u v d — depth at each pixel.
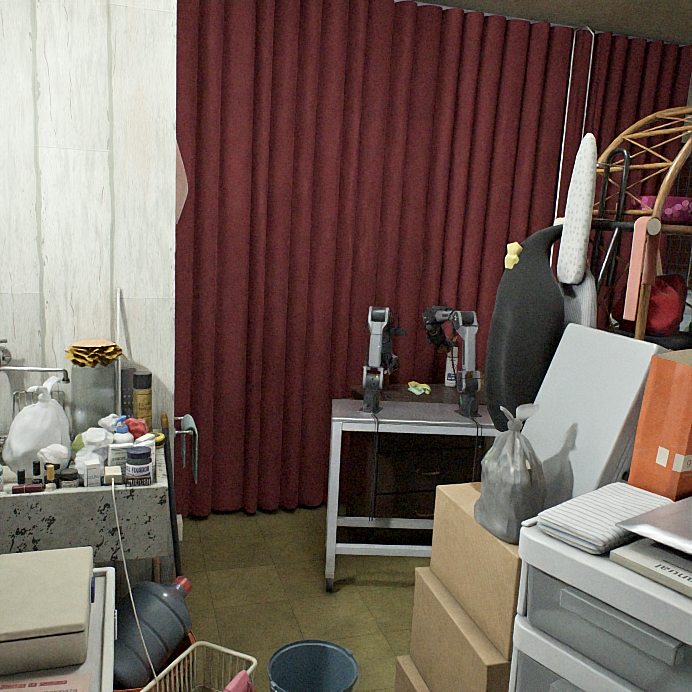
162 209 2.108
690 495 1.208
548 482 1.633
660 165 1.798
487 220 3.633
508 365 1.878
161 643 2.152
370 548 2.824
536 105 3.502
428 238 3.534
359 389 3.362
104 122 2.014
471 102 3.398
